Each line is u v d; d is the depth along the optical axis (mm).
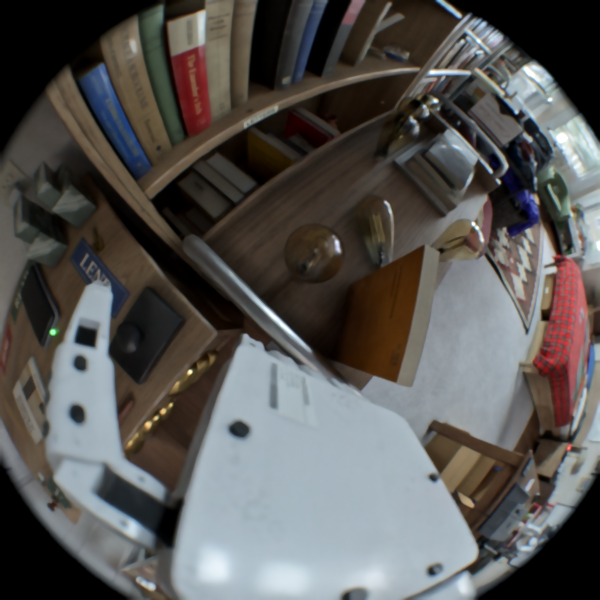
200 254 221
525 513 314
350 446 58
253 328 1142
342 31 151
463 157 381
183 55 92
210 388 1079
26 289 205
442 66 398
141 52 56
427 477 57
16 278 213
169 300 285
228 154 648
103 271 266
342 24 133
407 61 333
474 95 755
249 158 632
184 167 227
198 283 1112
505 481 520
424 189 417
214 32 84
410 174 416
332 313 369
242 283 229
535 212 995
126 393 260
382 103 560
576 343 1018
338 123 770
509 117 574
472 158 389
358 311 310
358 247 387
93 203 254
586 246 1373
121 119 112
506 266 1519
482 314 1410
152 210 236
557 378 1051
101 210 270
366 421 76
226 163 477
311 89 254
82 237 260
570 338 1009
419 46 261
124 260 275
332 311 369
